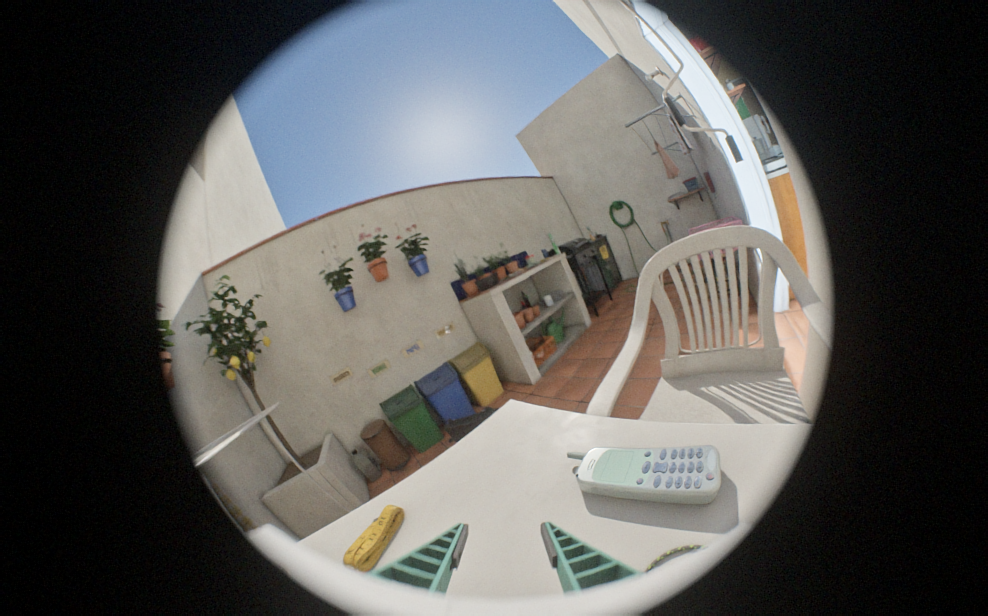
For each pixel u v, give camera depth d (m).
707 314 0.446
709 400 0.382
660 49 0.517
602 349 1.794
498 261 2.447
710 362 0.446
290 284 1.256
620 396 1.143
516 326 1.810
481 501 0.191
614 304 2.625
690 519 0.072
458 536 0.061
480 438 0.321
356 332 1.552
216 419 0.509
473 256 2.104
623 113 2.018
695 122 0.798
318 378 1.299
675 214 2.268
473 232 2.335
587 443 0.217
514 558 0.108
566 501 0.152
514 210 2.749
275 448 0.922
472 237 2.318
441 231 2.122
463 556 0.120
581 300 2.384
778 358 0.256
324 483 0.759
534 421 0.309
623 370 0.448
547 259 2.174
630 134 2.144
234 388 0.795
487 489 0.208
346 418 1.360
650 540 0.076
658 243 2.666
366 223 1.697
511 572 0.095
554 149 3.138
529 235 2.817
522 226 2.775
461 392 1.705
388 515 0.170
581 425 0.252
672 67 0.549
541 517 0.145
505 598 0.072
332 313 1.455
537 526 0.136
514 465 0.235
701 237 0.415
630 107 1.892
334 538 0.144
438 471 0.268
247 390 0.898
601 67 1.747
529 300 2.478
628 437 0.190
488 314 1.850
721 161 0.732
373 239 1.726
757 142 0.592
